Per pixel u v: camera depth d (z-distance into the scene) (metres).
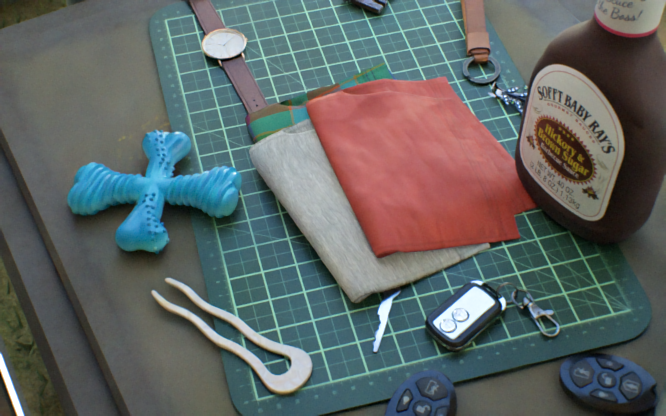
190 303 0.754
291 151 0.813
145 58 0.935
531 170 0.779
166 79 0.911
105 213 0.814
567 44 0.699
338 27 0.950
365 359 0.713
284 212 0.804
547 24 0.948
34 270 0.794
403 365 0.709
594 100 0.691
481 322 0.717
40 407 1.374
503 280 0.754
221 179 0.794
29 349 1.436
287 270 0.766
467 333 0.711
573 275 0.754
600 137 0.699
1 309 1.482
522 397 0.693
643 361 0.708
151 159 0.820
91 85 0.914
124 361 0.723
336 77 0.905
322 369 0.709
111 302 0.757
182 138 0.832
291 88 0.897
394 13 0.960
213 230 0.794
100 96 0.904
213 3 0.979
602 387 0.683
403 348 0.718
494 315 0.721
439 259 0.761
